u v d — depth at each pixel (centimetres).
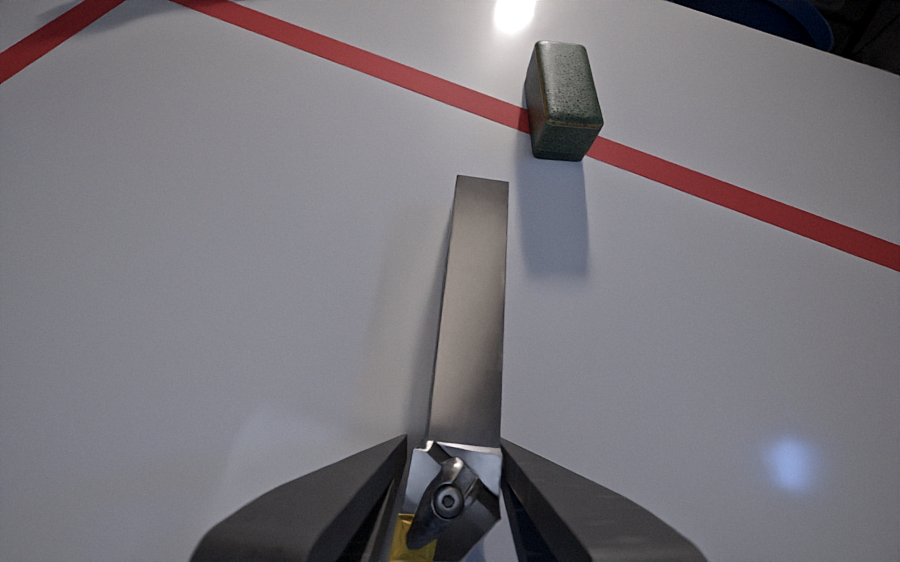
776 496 14.5
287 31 23.9
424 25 25.5
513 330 16.5
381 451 11.1
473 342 13.5
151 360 14.6
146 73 21.2
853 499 14.7
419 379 15.2
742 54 27.5
